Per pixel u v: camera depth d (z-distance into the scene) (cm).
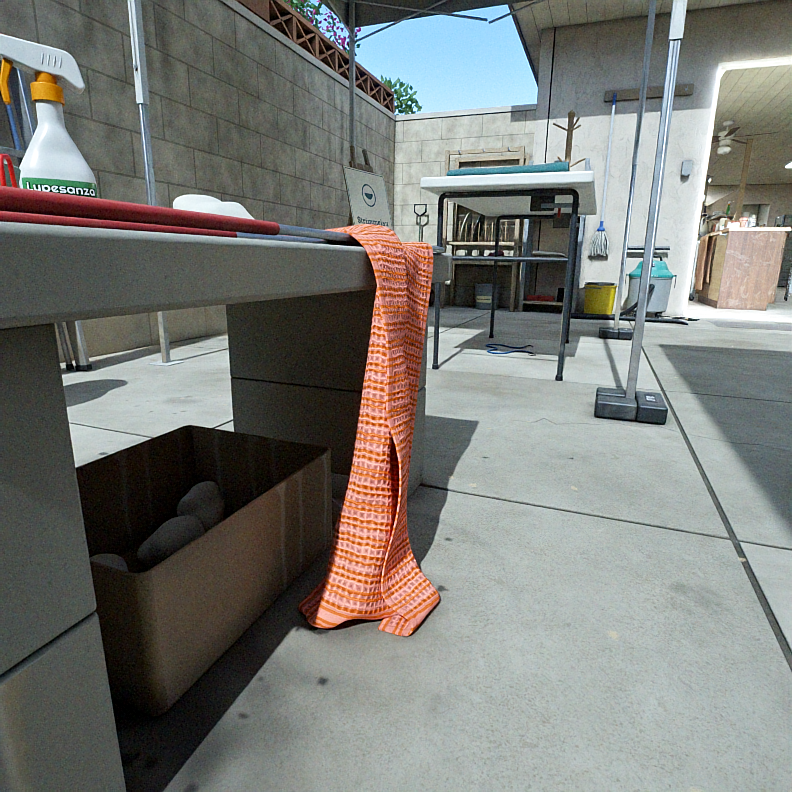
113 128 225.7
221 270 37.6
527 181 177.2
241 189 309.2
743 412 158.2
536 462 115.6
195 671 53.1
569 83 450.0
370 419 62.8
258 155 320.6
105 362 216.6
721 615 65.6
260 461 82.8
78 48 207.0
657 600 68.4
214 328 300.1
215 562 54.4
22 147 191.4
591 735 48.5
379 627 62.0
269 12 325.9
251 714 50.1
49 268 25.8
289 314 96.1
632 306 417.2
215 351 246.5
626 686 54.3
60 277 26.4
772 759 46.2
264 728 48.6
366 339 91.5
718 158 988.3
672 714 50.9
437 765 45.4
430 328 345.1
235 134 299.1
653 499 98.1
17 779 30.4
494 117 478.2
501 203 234.1
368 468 62.3
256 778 43.8
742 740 48.1
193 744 46.8
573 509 93.7
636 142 289.2
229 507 87.6
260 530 61.7
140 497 78.8
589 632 62.3
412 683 54.3
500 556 78.2
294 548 69.7
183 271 34.2
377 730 48.7
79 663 33.8
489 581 72.0
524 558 77.8
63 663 32.6
